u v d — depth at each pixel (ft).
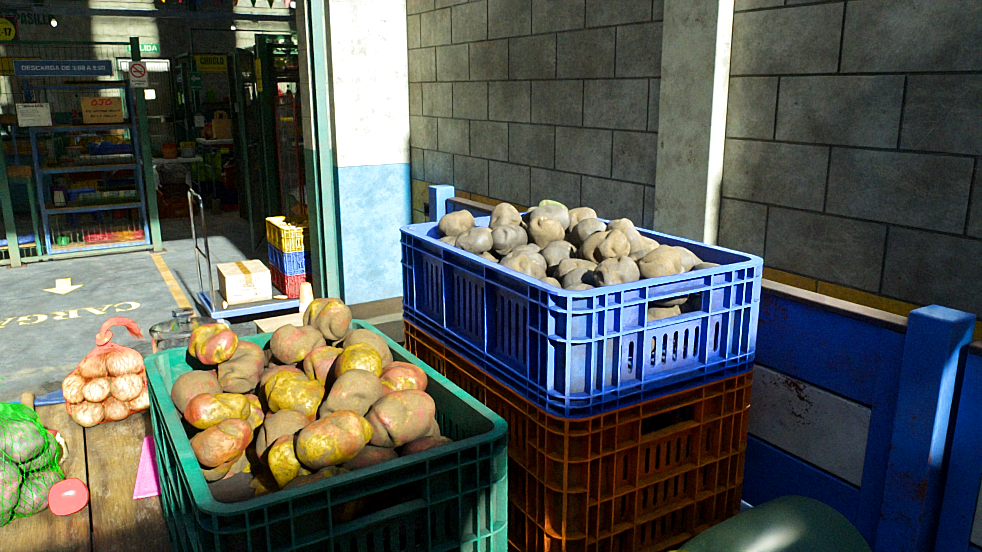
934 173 6.013
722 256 3.522
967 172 5.785
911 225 6.239
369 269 15.303
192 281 19.893
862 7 6.370
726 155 7.923
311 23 13.954
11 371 13.533
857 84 6.505
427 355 4.081
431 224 4.246
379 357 3.238
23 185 30.103
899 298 6.428
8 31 28.501
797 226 7.248
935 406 2.947
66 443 4.851
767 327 3.775
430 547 2.710
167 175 31.814
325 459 2.586
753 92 7.506
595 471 3.050
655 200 8.703
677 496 3.382
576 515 3.076
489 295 3.328
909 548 3.118
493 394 3.453
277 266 16.661
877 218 6.502
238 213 30.782
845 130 6.665
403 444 2.894
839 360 3.428
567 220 3.898
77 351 14.576
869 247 6.604
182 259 22.485
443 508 2.757
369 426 2.757
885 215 6.433
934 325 2.911
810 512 3.146
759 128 7.498
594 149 9.899
